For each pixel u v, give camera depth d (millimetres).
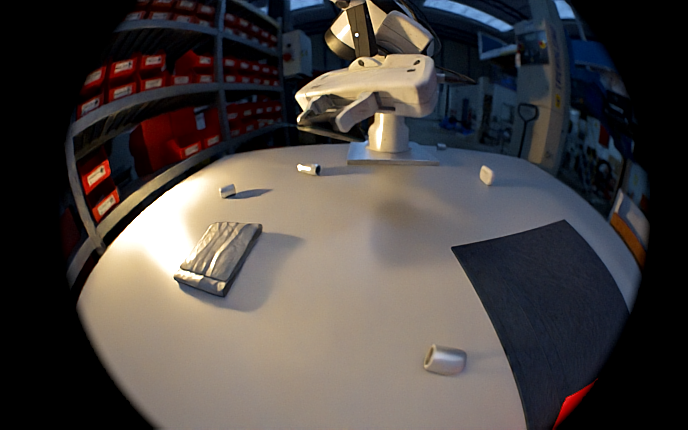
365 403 86
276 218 310
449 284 184
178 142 689
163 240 238
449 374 98
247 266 212
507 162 653
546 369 50
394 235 266
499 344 106
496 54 2141
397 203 345
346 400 89
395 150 602
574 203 320
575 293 101
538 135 808
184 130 723
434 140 4828
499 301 145
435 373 102
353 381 104
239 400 71
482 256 208
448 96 7413
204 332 120
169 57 463
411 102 140
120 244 192
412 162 536
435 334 135
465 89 8913
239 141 1023
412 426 62
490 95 4233
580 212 270
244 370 99
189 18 272
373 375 108
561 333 72
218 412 51
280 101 1580
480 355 104
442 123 8028
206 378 77
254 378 95
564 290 116
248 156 752
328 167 535
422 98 132
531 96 765
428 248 238
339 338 140
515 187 413
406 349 127
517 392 52
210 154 773
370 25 149
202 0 298
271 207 344
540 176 525
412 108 145
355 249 244
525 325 108
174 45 383
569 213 275
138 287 129
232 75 804
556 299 113
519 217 284
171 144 555
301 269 213
